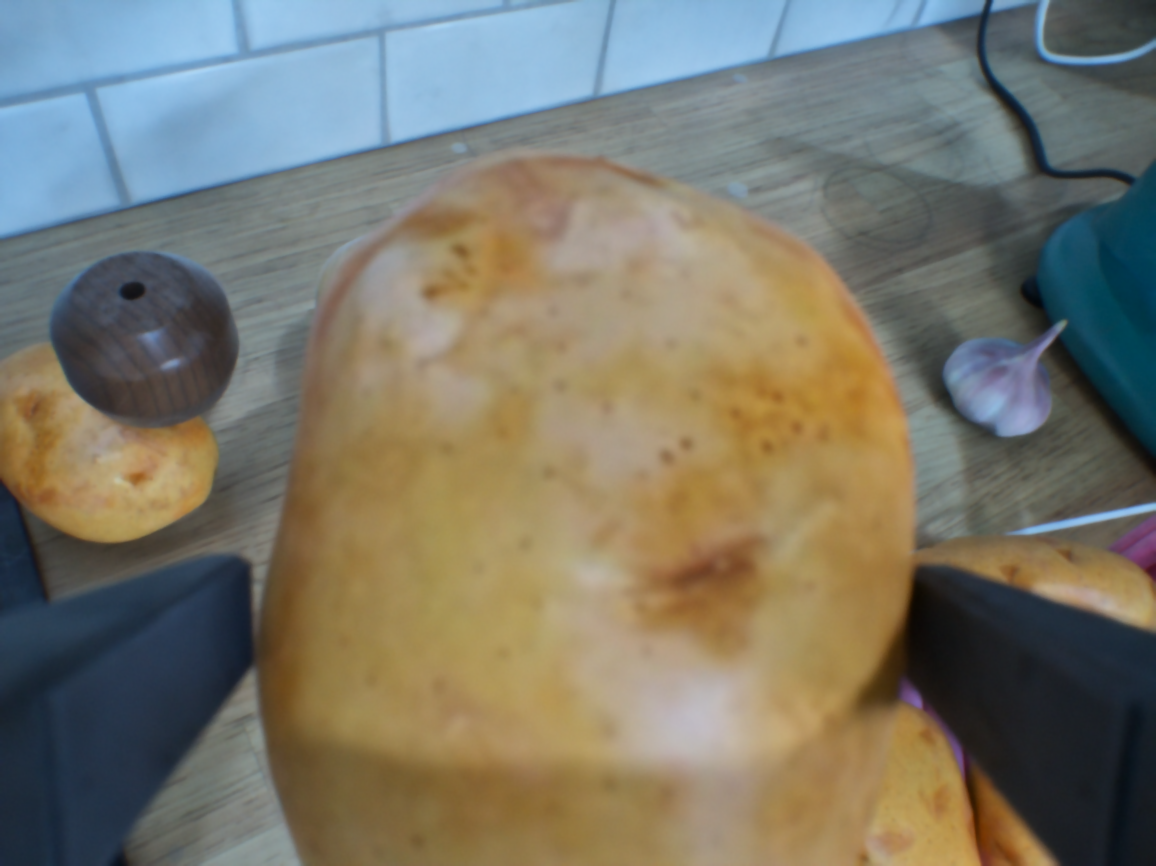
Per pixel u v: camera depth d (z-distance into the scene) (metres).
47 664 0.063
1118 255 0.546
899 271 0.562
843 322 0.097
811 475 0.086
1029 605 0.085
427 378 0.086
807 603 0.081
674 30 0.602
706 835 0.075
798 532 0.083
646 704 0.075
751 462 0.085
